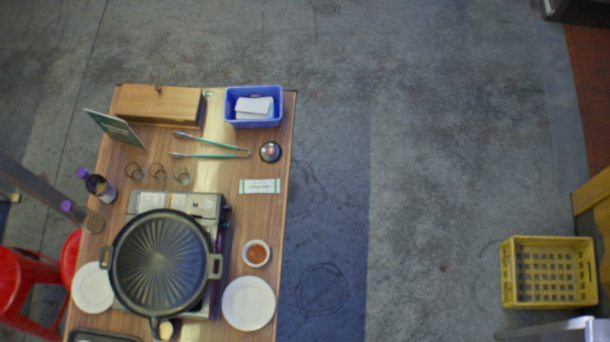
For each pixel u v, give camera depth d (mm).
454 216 2238
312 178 2309
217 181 1519
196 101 1551
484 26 2637
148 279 1262
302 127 2406
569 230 2206
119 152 1556
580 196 2173
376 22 2641
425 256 2170
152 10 2688
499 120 2420
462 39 2602
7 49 2613
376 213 2246
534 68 2538
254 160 1544
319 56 2558
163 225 1329
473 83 2499
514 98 2468
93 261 1423
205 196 1404
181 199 1401
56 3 2731
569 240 2046
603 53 2583
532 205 2254
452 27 2632
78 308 1369
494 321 2059
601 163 2332
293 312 2083
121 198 1498
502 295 2077
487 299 2095
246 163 1541
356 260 2166
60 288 2110
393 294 2110
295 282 2131
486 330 2045
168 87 1572
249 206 1489
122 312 1368
